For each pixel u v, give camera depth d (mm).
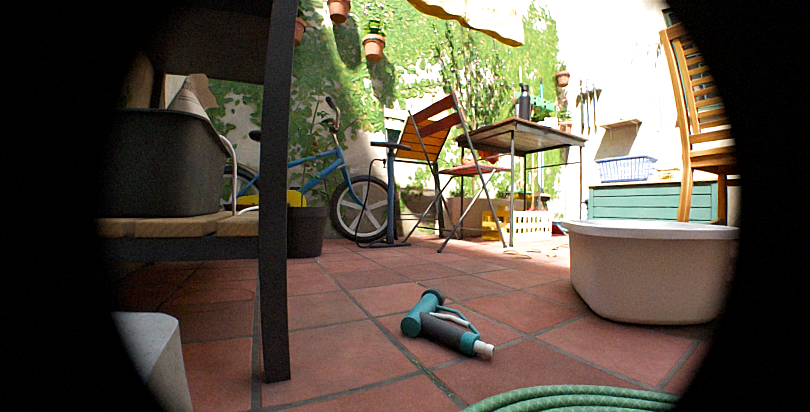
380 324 498
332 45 1830
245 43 755
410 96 2128
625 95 2503
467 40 2393
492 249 1465
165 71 856
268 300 308
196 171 349
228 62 855
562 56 2896
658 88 2231
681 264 425
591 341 420
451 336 405
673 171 2005
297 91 1736
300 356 375
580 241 600
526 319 523
